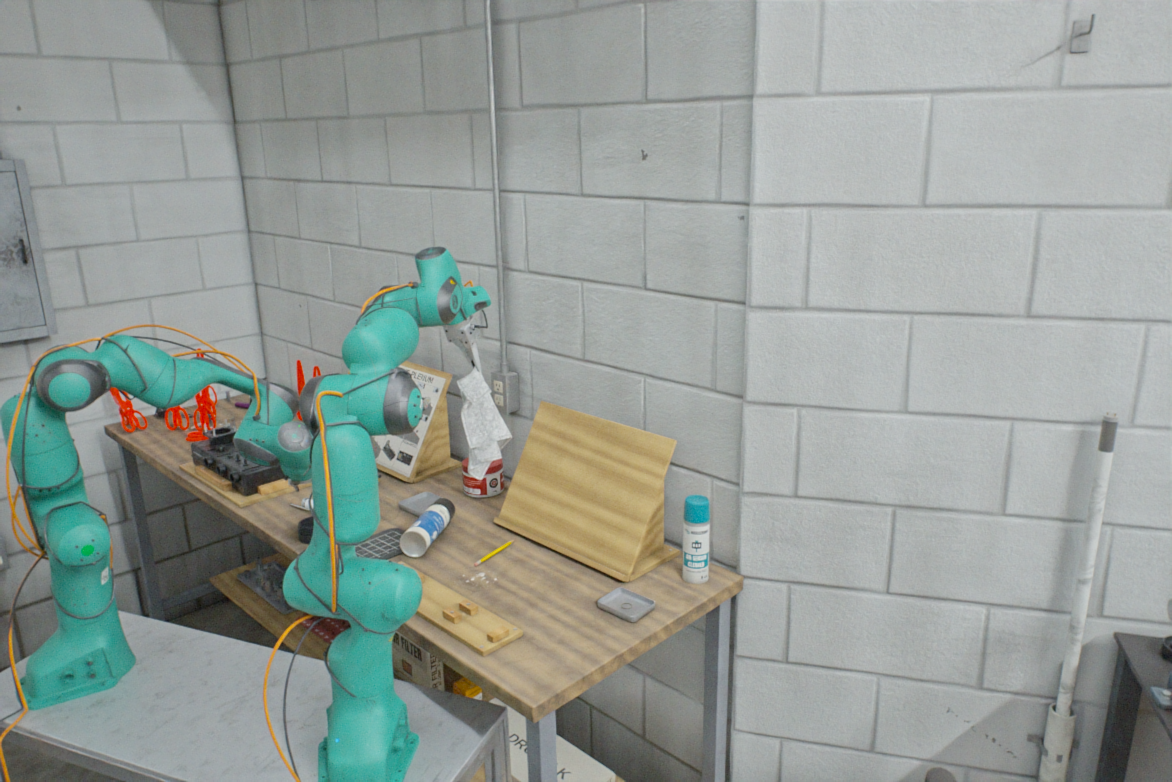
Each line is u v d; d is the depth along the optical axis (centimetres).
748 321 176.3
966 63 153.2
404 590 147.8
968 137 156.3
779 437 181.3
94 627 180.6
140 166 303.6
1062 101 151.0
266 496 236.7
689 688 215.8
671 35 177.5
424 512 212.5
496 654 164.9
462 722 169.3
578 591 186.9
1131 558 169.7
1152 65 146.2
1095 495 164.1
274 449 188.5
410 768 157.2
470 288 200.3
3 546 291.2
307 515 226.7
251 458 192.1
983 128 155.3
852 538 183.3
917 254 164.2
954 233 161.5
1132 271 155.6
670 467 204.1
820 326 172.7
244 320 340.8
